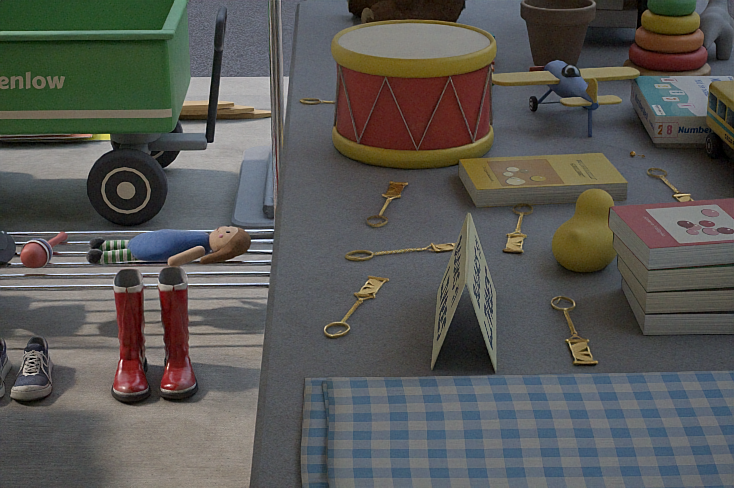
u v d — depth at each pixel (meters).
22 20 3.843
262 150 4.039
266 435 1.178
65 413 2.735
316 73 2.193
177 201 3.793
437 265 1.504
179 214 3.705
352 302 1.419
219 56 3.682
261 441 1.169
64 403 2.771
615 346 1.327
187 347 2.847
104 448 2.614
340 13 2.559
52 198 3.816
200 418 2.716
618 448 1.145
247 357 2.951
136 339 2.825
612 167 1.722
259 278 3.324
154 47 3.457
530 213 1.639
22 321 3.113
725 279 1.337
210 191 3.863
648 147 1.861
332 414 1.195
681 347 1.325
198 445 2.623
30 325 3.094
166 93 3.503
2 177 3.970
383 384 1.244
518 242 1.559
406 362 1.298
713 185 1.728
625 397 1.219
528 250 1.541
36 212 3.720
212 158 4.116
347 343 1.334
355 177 1.757
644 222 1.375
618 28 2.452
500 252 1.536
